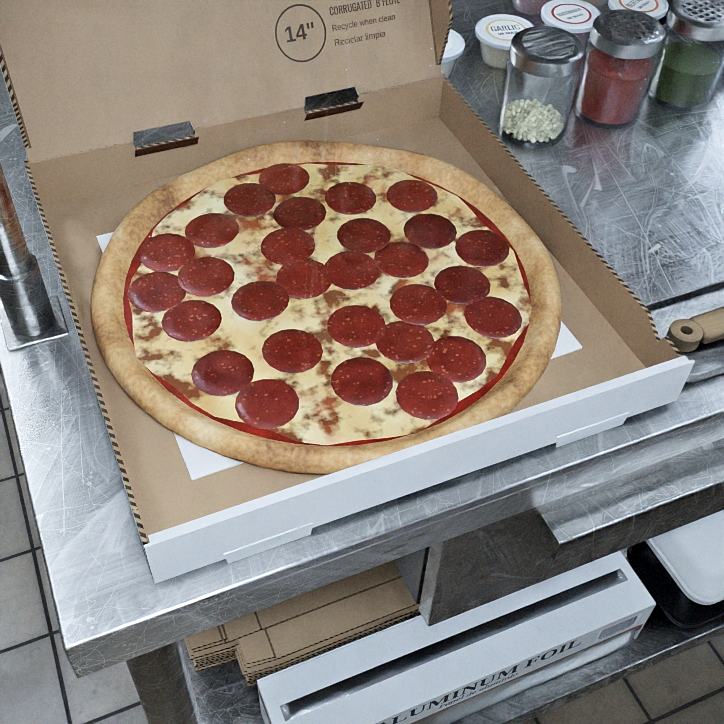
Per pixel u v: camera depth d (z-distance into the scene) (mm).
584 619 1107
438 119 870
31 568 1502
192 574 555
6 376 652
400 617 1167
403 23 813
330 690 1038
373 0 797
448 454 576
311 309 686
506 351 664
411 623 1096
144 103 754
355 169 800
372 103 831
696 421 649
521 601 1120
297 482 594
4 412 1710
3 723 1340
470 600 729
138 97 751
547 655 1096
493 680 1080
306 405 625
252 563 561
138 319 673
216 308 679
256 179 786
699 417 650
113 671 1394
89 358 605
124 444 609
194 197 767
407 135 852
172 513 576
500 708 1131
